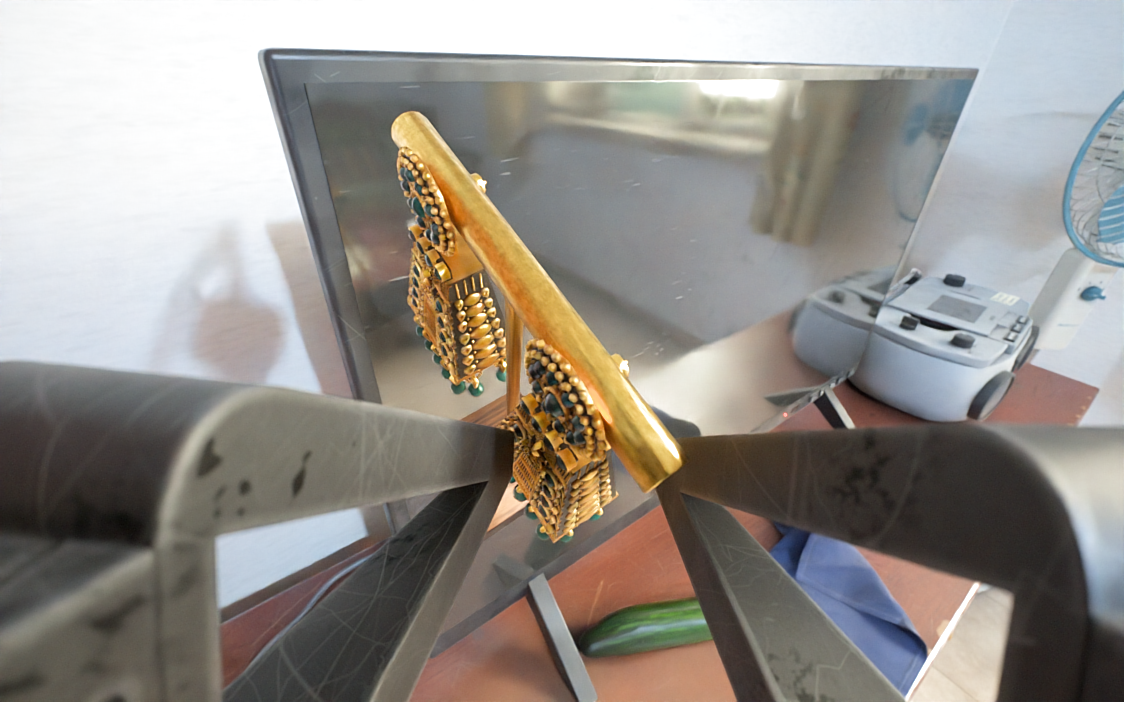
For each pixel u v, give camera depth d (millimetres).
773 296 463
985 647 1086
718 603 63
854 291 590
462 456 68
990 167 1178
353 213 198
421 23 387
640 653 439
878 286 636
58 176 303
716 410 497
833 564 503
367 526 586
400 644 52
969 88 531
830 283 533
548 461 90
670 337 384
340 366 474
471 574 361
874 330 744
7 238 301
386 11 369
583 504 102
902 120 466
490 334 121
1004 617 1145
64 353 342
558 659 409
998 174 1170
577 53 481
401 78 188
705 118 299
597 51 494
